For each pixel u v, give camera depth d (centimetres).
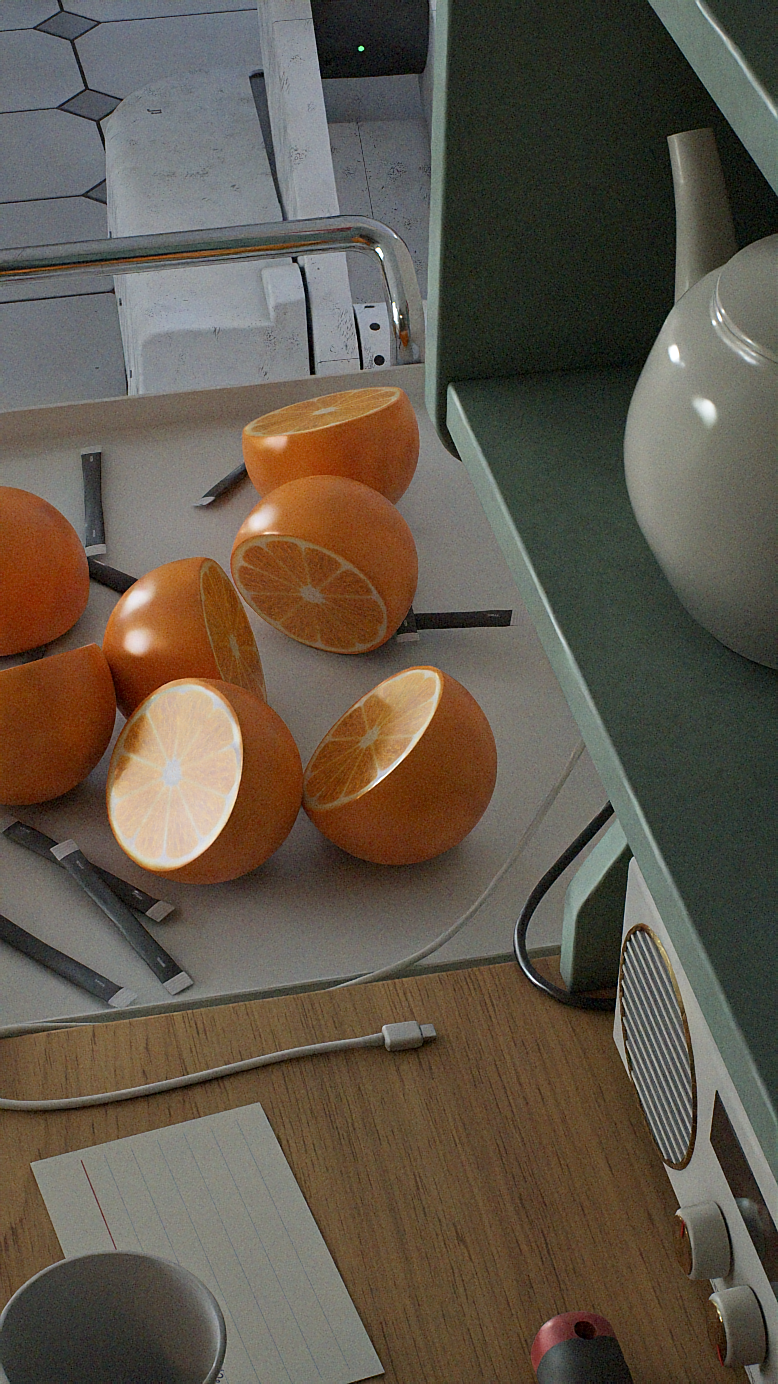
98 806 147.1
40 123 373.3
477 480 104.0
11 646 155.0
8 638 154.6
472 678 155.7
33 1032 126.9
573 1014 127.9
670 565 91.9
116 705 147.9
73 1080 124.4
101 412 171.3
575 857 144.8
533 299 105.5
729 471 88.0
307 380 173.2
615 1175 120.8
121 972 138.0
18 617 154.1
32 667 141.0
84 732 142.4
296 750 140.5
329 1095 123.9
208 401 172.5
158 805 140.0
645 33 99.8
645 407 91.3
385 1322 114.6
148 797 140.6
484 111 100.2
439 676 141.1
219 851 137.5
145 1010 132.4
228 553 164.0
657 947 114.8
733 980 82.9
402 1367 112.9
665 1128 117.6
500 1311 115.1
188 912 141.2
